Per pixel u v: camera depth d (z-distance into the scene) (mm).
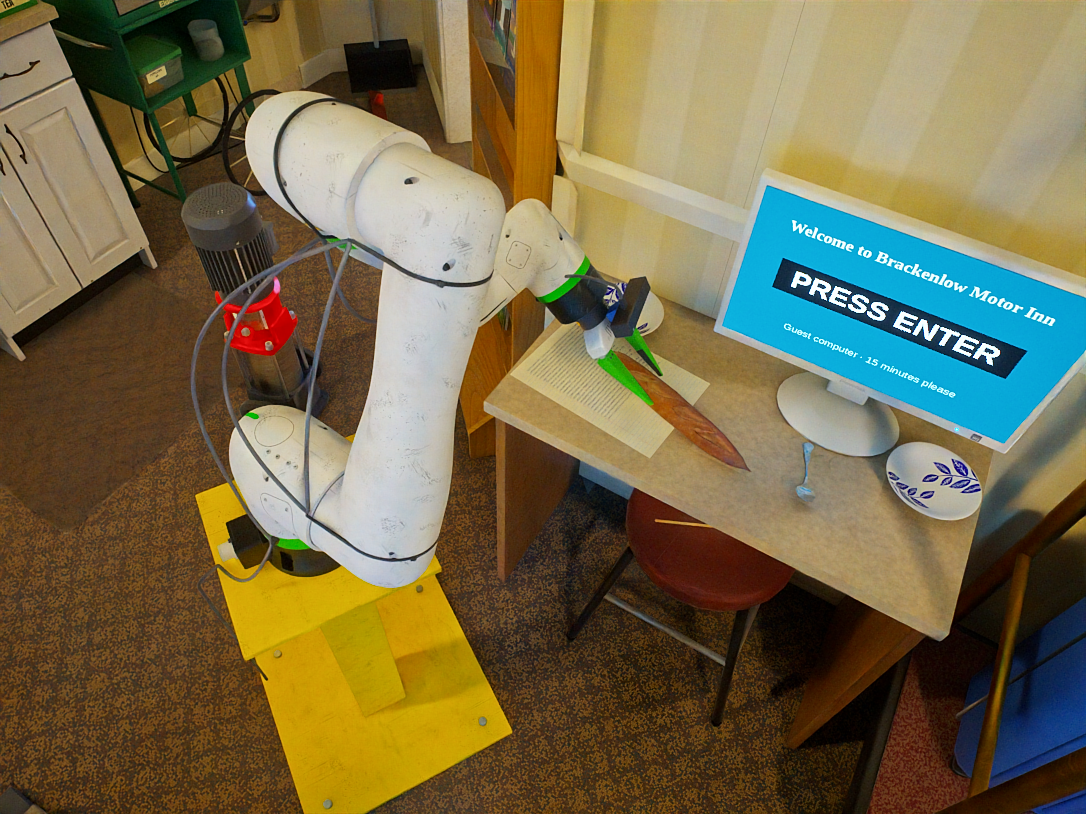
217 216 1607
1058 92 896
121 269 2529
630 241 1421
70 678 1678
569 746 1622
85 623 1762
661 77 1164
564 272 1123
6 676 1675
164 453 2085
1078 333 958
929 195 1064
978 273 977
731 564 1409
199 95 2951
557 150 1401
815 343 1197
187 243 2675
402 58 3542
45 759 1567
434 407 757
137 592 1817
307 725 1620
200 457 2080
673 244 1371
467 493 2032
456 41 2816
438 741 1608
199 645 1738
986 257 959
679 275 1412
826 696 1471
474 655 1733
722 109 1145
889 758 1381
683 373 1341
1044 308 960
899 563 1108
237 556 1023
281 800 1534
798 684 1723
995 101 940
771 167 1166
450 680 1694
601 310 1185
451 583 1860
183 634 1754
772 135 1130
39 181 2081
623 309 1152
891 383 1169
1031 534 1224
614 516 1999
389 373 735
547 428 1252
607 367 1200
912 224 988
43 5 1886
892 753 1387
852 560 1109
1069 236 998
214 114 3046
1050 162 952
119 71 2226
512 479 1547
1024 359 1022
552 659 1745
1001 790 917
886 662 1218
